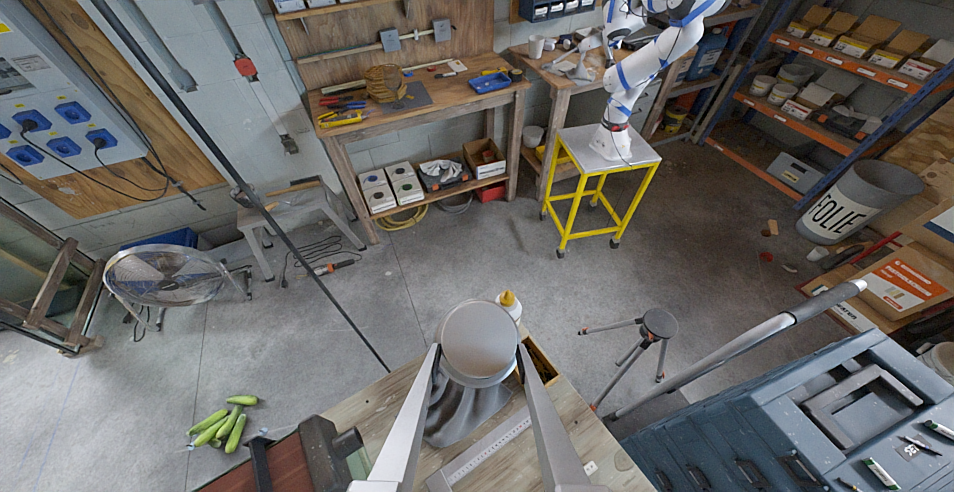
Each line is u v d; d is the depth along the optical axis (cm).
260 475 46.1
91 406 163.5
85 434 155.6
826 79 213.2
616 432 133.9
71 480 144.2
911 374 66.6
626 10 133.4
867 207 175.5
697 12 103.0
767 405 64.4
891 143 190.9
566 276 197.9
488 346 19.0
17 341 188.1
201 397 163.7
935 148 172.9
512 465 68.6
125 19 128.1
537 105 243.7
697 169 252.8
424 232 225.5
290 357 174.4
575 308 184.4
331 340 179.3
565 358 167.2
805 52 191.3
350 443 52.4
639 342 124.7
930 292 140.8
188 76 152.3
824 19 189.6
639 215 225.9
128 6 128.9
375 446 71.9
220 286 188.8
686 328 174.1
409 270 206.1
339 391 162.3
